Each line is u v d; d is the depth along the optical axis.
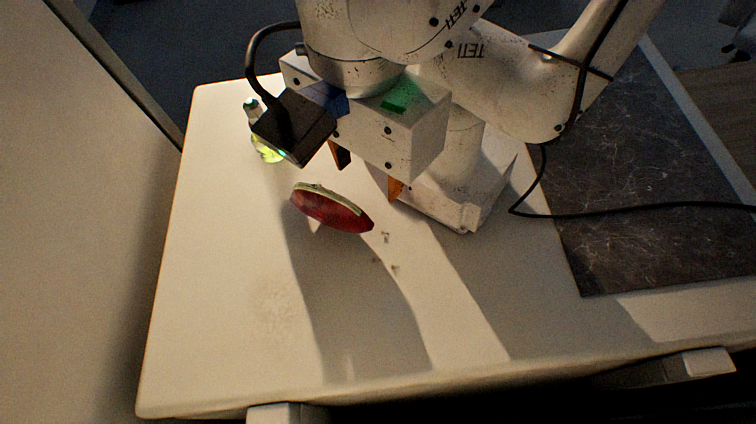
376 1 0.190
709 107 0.750
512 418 1.180
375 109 0.278
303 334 0.514
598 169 0.588
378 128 0.289
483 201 0.499
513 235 0.553
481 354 0.480
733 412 0.707
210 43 2.237
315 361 0.496
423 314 0.511
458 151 0.468
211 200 0.636
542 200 0.575
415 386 0.496
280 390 0.483
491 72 0.336
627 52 0.301
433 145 0.313
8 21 0.441
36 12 0.481
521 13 2.092
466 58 0.348
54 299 0.451
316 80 0.301
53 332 0.444
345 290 0.538
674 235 0.526
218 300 0.549
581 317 0.489
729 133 0.717
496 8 2.133
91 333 0.496
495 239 0.552
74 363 0.465
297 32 2.205
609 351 0.468
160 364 0.513
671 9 1.992
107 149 0.572
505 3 2.147
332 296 0.536
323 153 0.660
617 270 0.511
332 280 0.547
